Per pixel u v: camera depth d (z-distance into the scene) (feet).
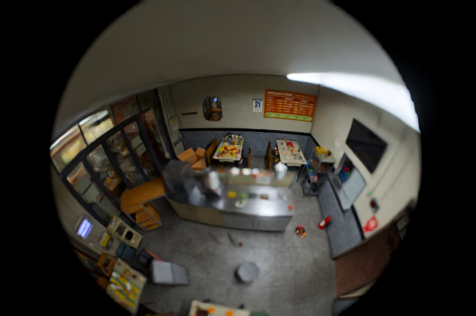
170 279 3.565
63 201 1.823
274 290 4.393
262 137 13.131
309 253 5.909
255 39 0.748
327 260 5.138
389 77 0.399
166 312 2.795
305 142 12.555
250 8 0.280
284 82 9.398
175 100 11.812
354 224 4.276
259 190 7.155
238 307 3.688
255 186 7.418
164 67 1.526
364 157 4.152
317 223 7.571
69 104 0.522
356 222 4.166
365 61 0.456
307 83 8.945
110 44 0.225
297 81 9.070
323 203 8.245
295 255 6.019
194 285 4.735
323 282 3.999
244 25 0.477
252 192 7.052
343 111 6.016
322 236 6.652
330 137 7.985
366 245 4.726
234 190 7.230
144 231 7.308
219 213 6.720
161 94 9.933
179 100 11.781
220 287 4.759
